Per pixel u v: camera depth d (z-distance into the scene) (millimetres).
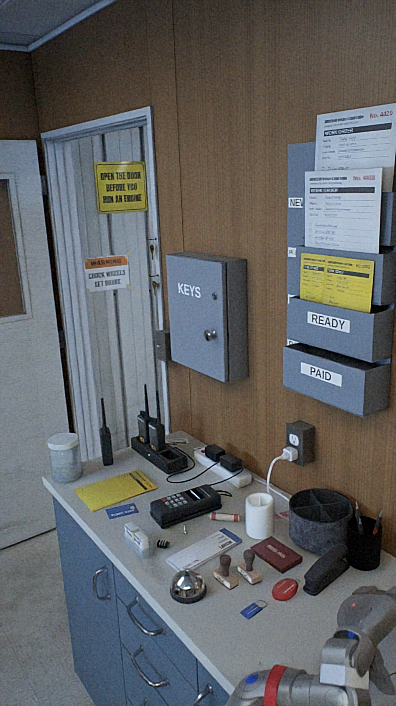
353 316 1261
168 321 2073
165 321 2091
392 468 1347
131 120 2005
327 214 1292
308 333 1388
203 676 1209
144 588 1320
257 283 1619
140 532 1437
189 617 1226
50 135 2589
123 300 3184
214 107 1620
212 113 1633
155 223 1987
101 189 2963
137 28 1861
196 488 1641
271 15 1376
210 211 1733
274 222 1511
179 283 1788
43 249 2758
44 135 2647
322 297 1349
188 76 1690
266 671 846
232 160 1602
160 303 2069
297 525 1407
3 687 2163
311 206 1327
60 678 2192
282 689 794
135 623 1356
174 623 1217
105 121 2137
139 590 1346
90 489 1743
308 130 1353
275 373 1632
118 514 1615
